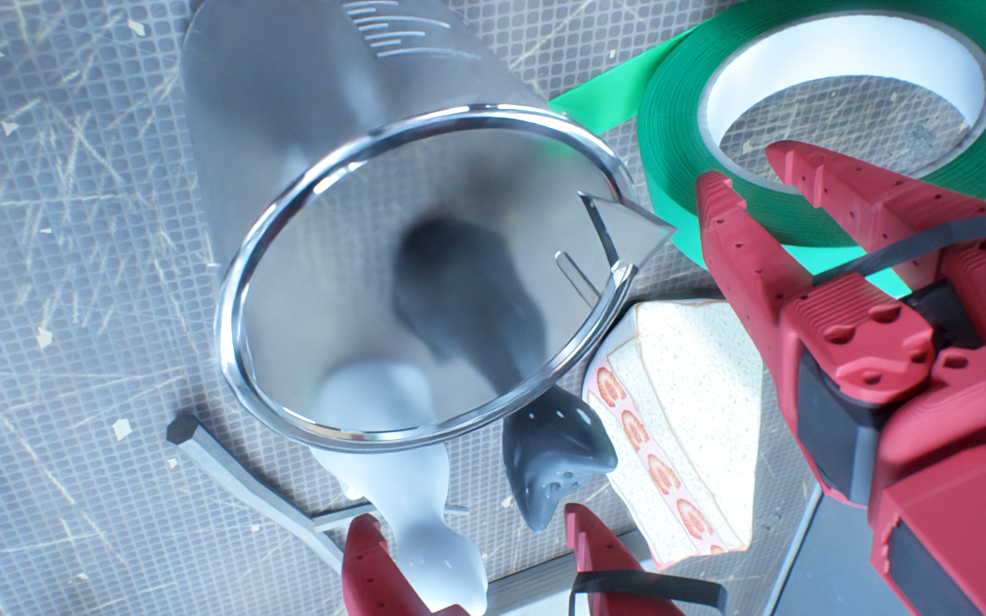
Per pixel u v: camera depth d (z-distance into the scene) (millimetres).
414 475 360
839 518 613
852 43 332
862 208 241
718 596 230
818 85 386
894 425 185
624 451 434
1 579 393
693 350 418
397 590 239
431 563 331
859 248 268
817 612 665
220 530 425
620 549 254
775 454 572
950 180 273
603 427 300
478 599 321
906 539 183
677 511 421
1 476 358
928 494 180
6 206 291
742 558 647
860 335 194
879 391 189
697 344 420
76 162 290
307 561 465
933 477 182
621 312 433
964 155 277
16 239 299
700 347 420
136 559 417
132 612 439
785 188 287
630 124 362
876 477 196
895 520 185
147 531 408
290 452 410
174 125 294
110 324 332
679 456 405
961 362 189
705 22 344
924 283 234
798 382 222
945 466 183
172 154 300
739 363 425
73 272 314
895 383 189
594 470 292
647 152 311
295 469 418
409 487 358
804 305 206
